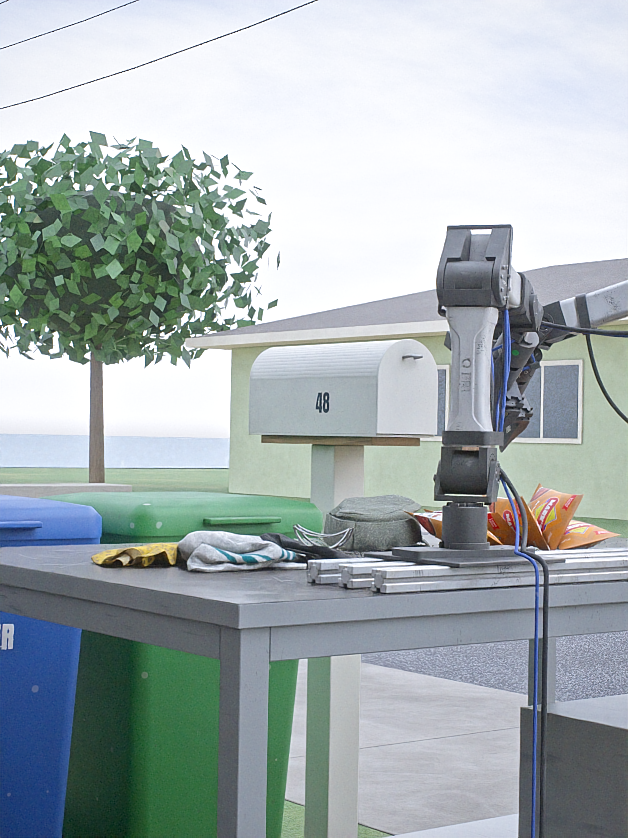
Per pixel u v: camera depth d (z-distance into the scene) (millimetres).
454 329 2186
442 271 2194
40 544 2951
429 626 2031
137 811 3157
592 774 2669
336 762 3616
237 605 1843
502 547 2211
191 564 2261
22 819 2990
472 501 2160
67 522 2976
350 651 1954
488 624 2094
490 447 2179
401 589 2006
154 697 3150
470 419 2175
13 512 2927
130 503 3162
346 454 3632
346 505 2827
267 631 1878
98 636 3237
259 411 3780
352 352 3538
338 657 3619
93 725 3262
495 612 2101
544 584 2063
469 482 2173
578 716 2722
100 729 3240
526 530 2118
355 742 3649
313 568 2111
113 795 3206
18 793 2981
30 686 2979
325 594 1970
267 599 1897
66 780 3049
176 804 3203
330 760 3605
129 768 3157
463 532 2151
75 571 2232
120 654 3171
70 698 3031
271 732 3339
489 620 2095
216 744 3253
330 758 3605
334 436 3572
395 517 2775
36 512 2952
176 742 3191
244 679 1858
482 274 2173
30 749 2989
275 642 1885
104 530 3176
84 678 3286
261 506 3276
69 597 2189
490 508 2850
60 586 2189
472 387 2175
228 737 1870
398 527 2768
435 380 3526
